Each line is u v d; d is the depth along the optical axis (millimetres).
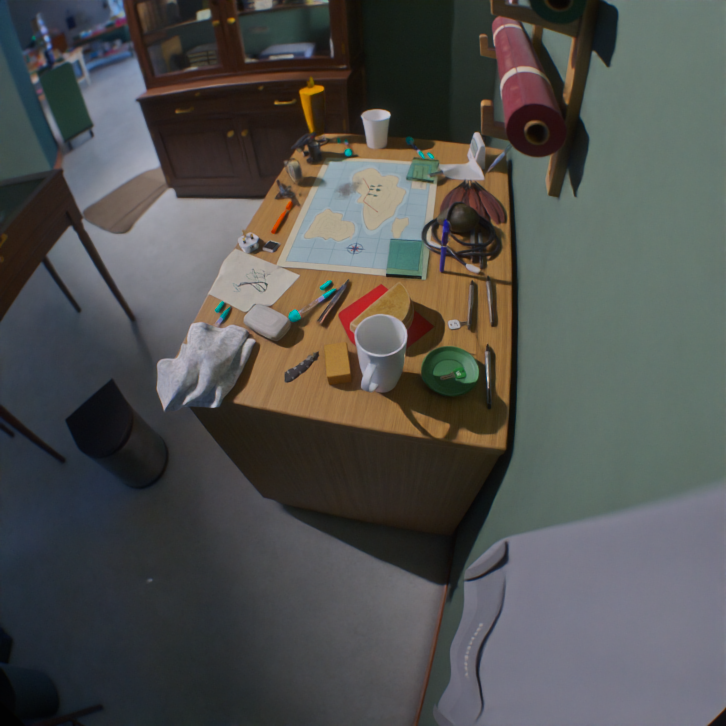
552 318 612
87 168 3297
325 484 1168
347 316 925
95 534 1470
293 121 2143
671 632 118
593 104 433
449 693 570
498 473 857
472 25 1863
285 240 1080
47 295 2315
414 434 767
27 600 1257
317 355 872
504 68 575
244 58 1943
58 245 2619
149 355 1987
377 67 2202
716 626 93
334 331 906
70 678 1082
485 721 330
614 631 166
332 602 1342
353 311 932
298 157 1321
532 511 538
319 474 1105
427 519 1265
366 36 2046
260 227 1118
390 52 2107
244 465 1205
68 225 1526
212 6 1680
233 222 2532
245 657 1219
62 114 3288
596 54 400
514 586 418
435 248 1036
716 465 172
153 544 1460
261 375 853
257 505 1559
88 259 2473
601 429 359
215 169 2499
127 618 1275
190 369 818
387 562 1420
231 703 1110
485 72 2082
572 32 412
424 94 2291
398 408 798
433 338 884
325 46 2112
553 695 207
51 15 6886
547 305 654
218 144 2338
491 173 1225
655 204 281
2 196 1470
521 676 269
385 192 1176
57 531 1463
